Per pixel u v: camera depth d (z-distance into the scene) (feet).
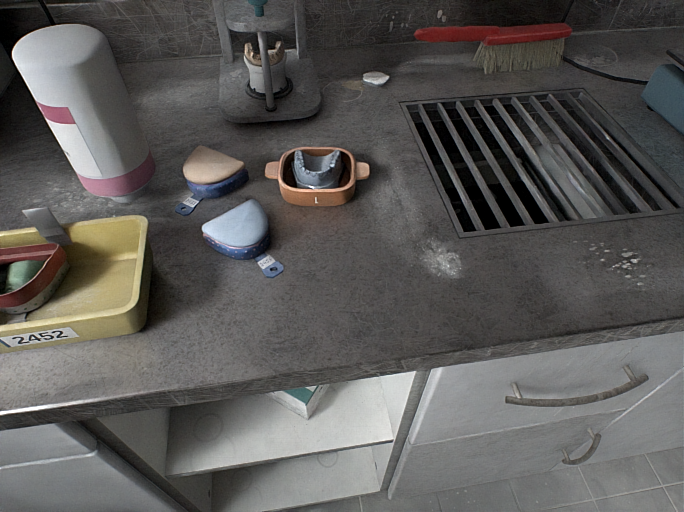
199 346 1.392
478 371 1.781
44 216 1.417
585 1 2.731
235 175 1.807
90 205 1.799
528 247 1.673
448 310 1.487
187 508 2.915
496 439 2.581
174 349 1.384
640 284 1.562
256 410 2.623
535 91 2.409
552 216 1.786
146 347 1.388
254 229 1.560
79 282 1.532
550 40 2.510
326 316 1.468
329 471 3.490
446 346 1.400
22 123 2.170
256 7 1.815
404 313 1.478
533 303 1.508
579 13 2.783
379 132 2.144
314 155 1.938
